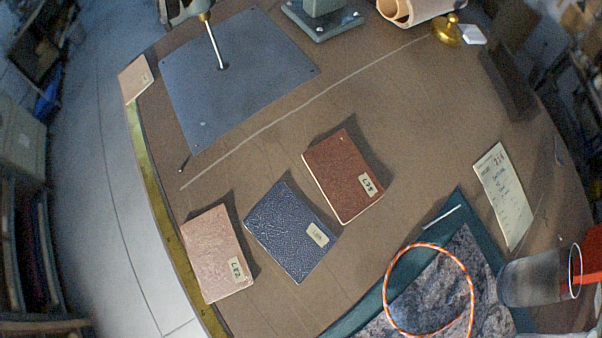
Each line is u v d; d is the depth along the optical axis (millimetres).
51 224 1135
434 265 260
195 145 316
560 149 306
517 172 297
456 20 340
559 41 1118
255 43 374
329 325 248
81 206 1179
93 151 1301
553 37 1177
